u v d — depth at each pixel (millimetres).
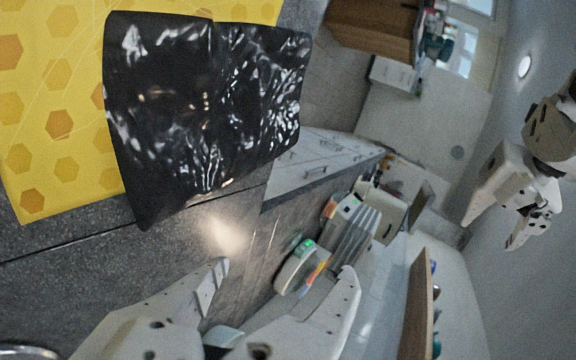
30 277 62
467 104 2684
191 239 247
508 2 1544
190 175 179
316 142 1428
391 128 3562
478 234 1635
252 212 354
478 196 120
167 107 144
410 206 2626
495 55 2114
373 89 3593
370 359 626
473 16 2122
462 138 2858
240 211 320
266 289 684
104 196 124
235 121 218
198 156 192
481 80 2413
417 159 3394
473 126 2699
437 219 1975
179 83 134
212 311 394
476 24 2147
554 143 52
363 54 2711
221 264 98
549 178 65
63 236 94
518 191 80
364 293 1016
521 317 536
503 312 714
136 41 89
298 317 780
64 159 84
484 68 2318
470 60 2548
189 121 169
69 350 91
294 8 199
